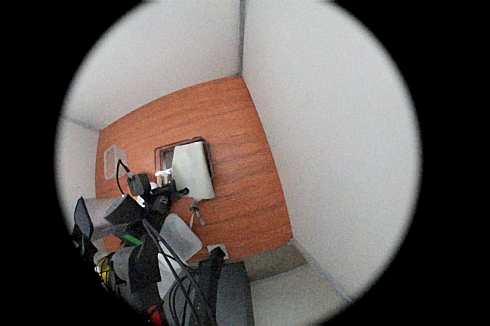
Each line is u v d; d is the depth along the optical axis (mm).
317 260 218
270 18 151
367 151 91
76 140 325
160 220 181
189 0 155
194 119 503
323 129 163
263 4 137
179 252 376
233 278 803
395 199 56
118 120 525
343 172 137
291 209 376
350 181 125
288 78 206
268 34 191
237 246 387
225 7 206
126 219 114
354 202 118
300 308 485
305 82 164
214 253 335
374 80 57
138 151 475
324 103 142
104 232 254
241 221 410
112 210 101
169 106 525
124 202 120
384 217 68
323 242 197
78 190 306
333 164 157
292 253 1089
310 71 141
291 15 104
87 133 409
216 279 224
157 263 116
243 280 758
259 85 379
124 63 263
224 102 520
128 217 118
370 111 75
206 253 380
